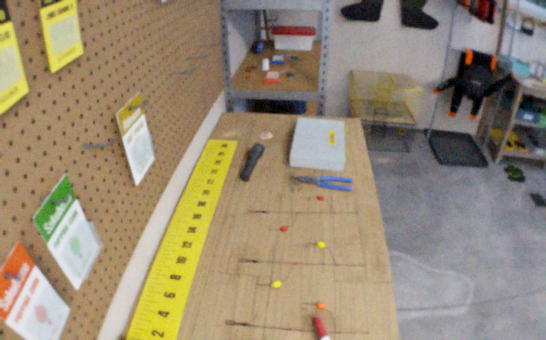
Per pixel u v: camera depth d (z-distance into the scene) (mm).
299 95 1369
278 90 1367
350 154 1120
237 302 667
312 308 657
